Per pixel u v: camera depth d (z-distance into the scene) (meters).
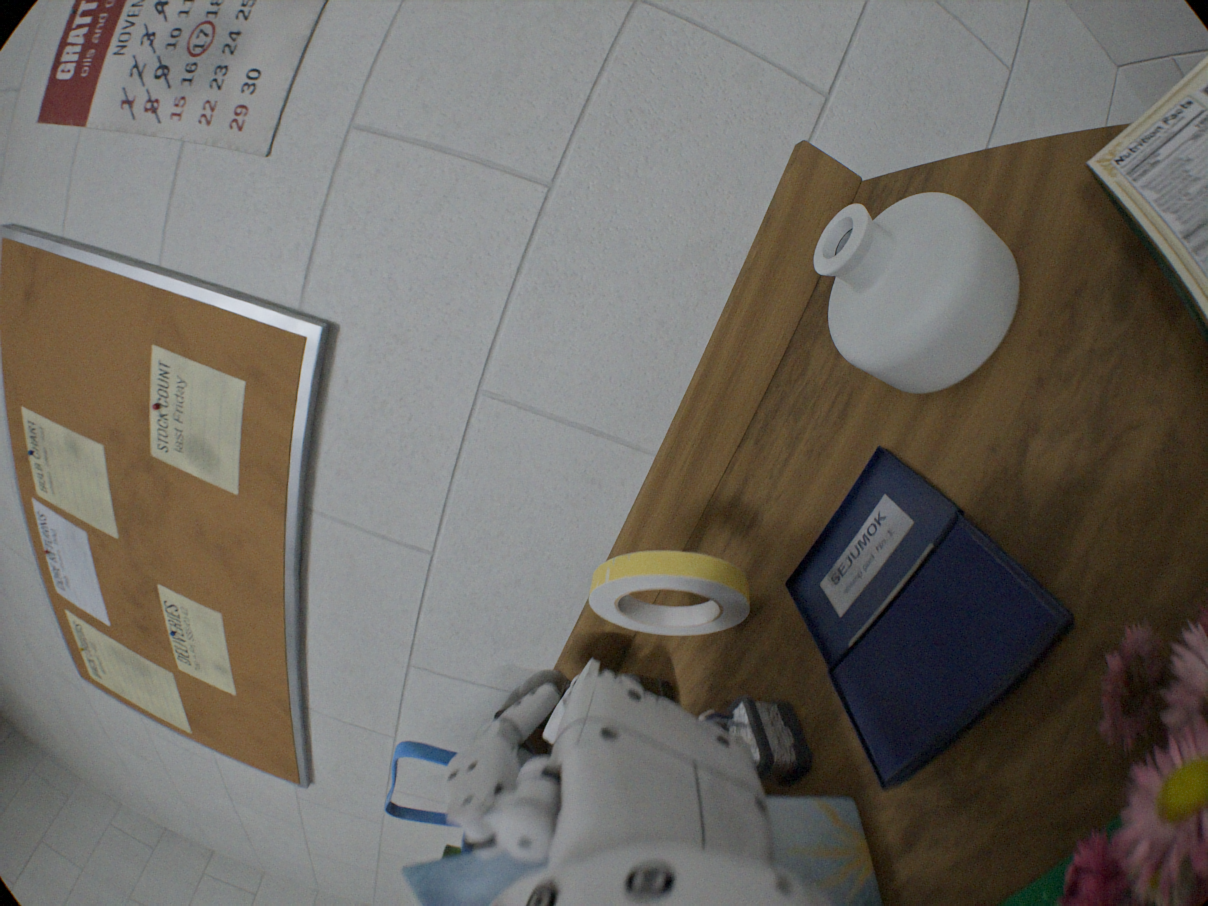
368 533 0.472
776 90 0.326
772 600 0.302
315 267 0.359
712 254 0.386
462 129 0.326
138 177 0.288
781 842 0.142
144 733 0.640
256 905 0.847
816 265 0.213
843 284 0.231
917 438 0.221
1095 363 0.127
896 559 0.210
